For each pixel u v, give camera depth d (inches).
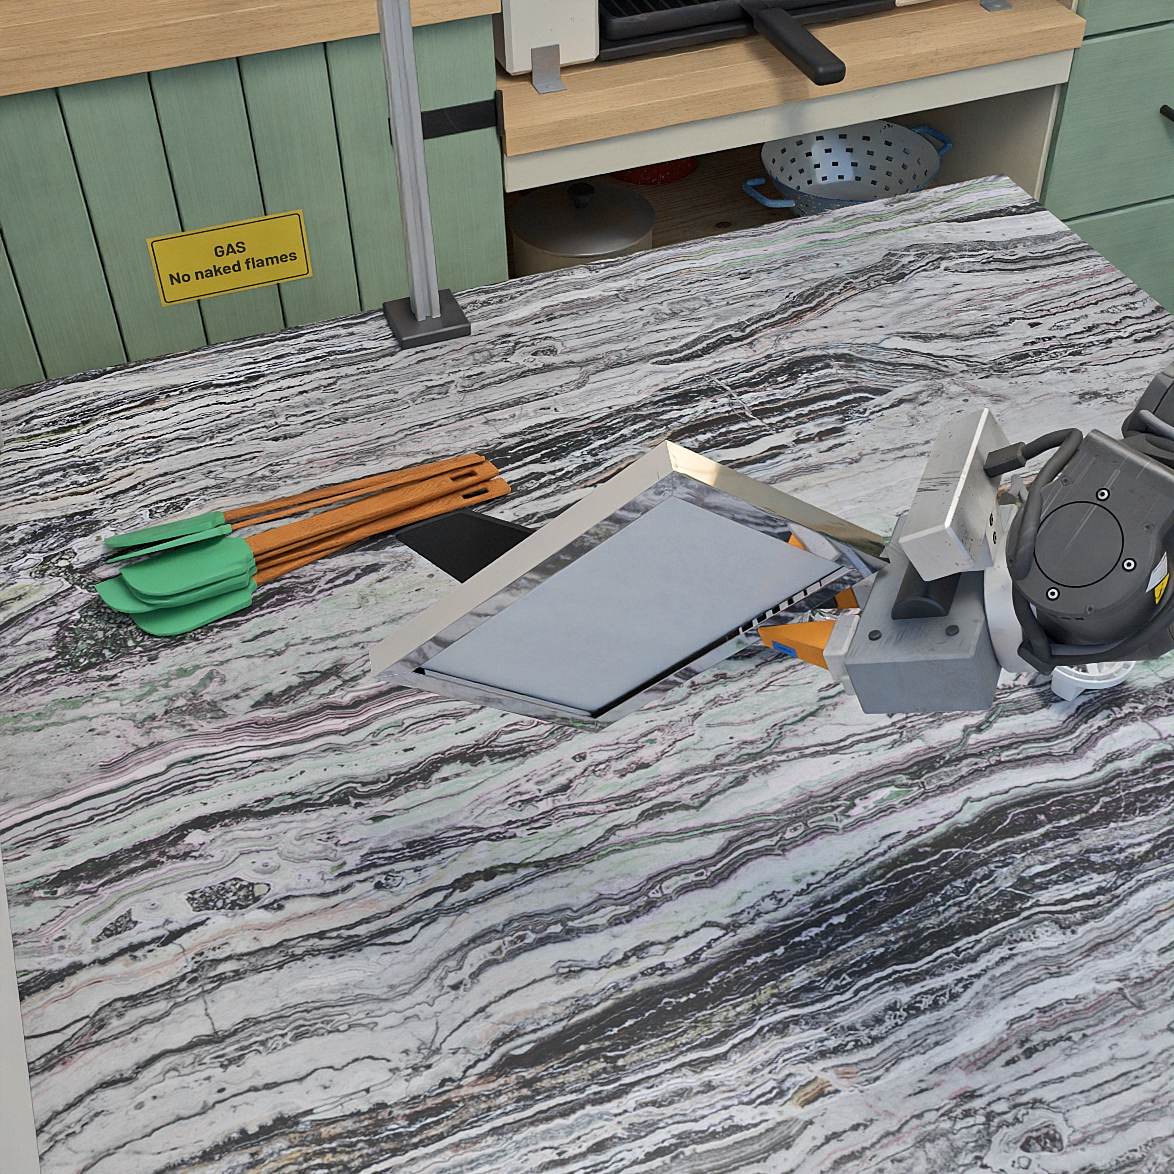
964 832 35.58
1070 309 51.22
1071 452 25.59
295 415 47.76
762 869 34.93
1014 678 39.08
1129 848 35.16
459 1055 31.68
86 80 52.80
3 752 37.92
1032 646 26.66
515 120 60.43
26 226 56.14
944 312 51.24
